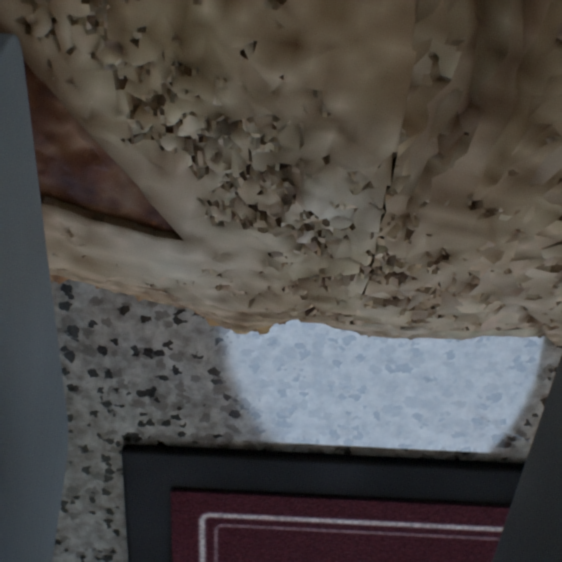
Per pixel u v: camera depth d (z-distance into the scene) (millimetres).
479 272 167
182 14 139
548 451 81
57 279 193
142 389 294
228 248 163
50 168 157
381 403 294
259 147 149
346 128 147
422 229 158
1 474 110
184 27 141
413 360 286
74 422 301
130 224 163
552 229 158
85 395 296
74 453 307
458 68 141
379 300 175
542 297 172
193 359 288
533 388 289
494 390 290
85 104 147
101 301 279
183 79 144
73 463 309
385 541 315
